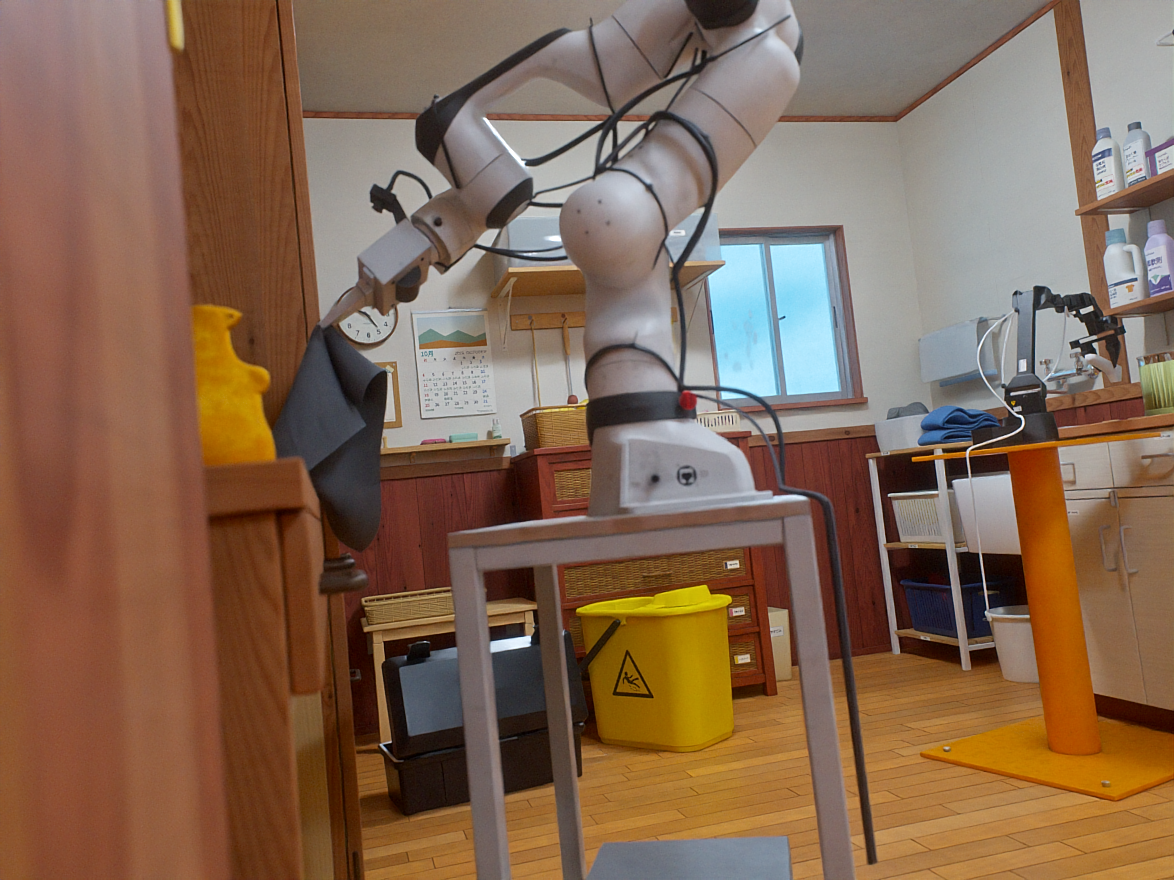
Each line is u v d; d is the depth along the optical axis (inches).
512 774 105.67
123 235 14.17
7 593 7.92
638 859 48.02
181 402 18.53
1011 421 101.14
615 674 120.09
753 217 167.48
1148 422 100.83
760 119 44.72
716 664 117.16
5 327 8.47
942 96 163.90
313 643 25.63
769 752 110.80
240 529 24.77
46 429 9.39
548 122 159.44
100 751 10.48
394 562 145.97
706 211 45.83
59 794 8.93
